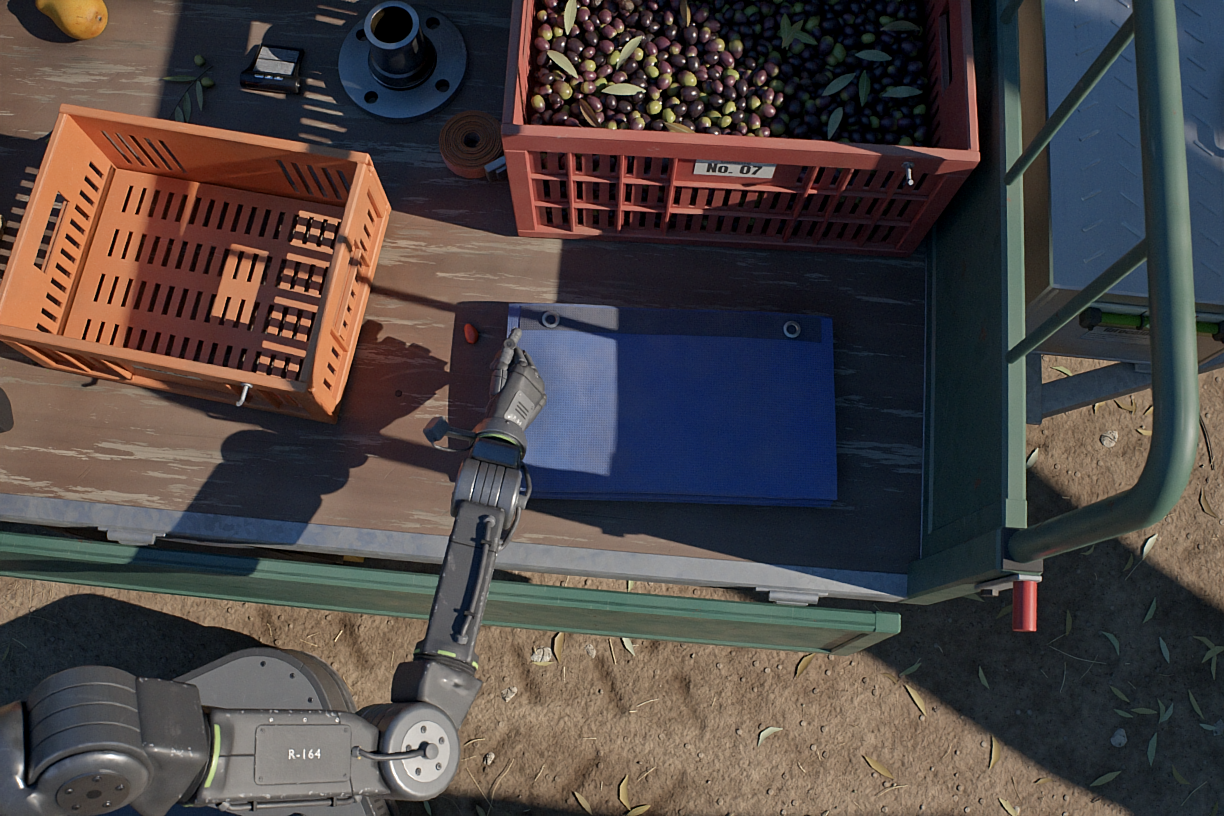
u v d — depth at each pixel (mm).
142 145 1410
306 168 1389
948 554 1238
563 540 1407
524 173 1301
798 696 1971
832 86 1352
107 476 1418
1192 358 788
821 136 1344
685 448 1371
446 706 1118
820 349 1425
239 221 1483
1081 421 2093
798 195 1342
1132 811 1930
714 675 1978
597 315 1422
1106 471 2072
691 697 1969
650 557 1403
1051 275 1323
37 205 1327
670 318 1423
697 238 1469
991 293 1225
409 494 1418
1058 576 2026
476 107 1543
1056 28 1400
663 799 1928
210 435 1432
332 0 1581
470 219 1505
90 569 1532
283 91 1533
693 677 1977
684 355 1407
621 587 2011
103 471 1419
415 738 1065
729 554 1406
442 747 1085
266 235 1479
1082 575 2027
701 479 1366
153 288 1460
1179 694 1978
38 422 1433
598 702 1964
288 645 1979
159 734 882
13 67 1552
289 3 1579
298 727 992
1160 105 835
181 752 886
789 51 1386
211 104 1541
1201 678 1985
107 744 843
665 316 1424
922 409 1452
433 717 1086
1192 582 2025
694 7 1382
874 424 1447
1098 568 2030
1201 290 1320
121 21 1570
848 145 1209
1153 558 2035
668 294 1484
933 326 1443
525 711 1959
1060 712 1970
